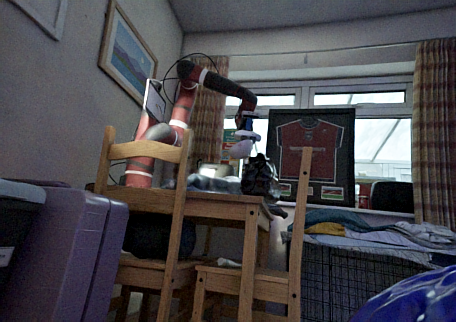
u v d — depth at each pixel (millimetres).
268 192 1252
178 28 2817
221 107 2507
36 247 917
